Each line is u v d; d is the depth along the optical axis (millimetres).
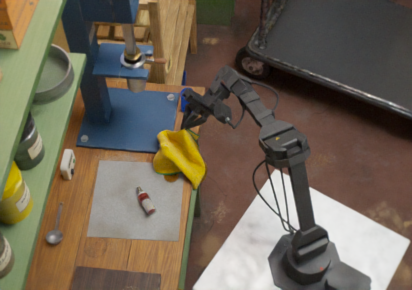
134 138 1973
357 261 1776
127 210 1843
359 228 1834
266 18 2794
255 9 3492
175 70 2522
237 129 3036
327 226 1841
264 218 1861
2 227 1256
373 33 2982
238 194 2837
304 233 1627
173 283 1717
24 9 1097
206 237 2721
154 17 1950
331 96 3138
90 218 1831
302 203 1592
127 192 1877
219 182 2874
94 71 1757
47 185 1309
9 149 977
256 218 1862
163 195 1869
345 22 3026
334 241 1813
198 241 2711
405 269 2610
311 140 2992
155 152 1946
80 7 1560
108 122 2010
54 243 1767
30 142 1270
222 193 2841
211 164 2929
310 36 2976
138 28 2107
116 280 1701
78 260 1760
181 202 1855
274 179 1936
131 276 1707
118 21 1587
